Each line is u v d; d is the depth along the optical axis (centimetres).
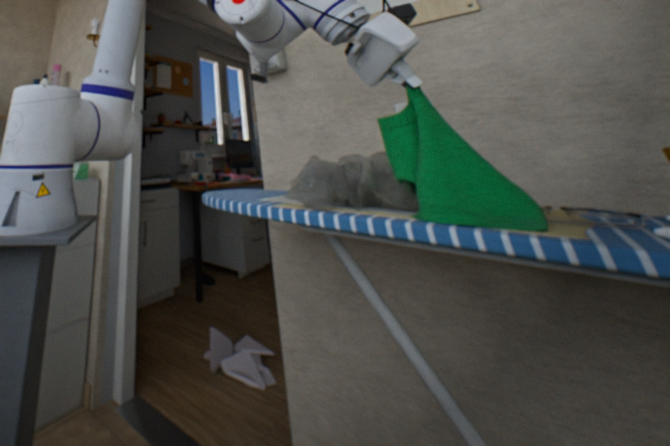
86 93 86.3
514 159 65.9
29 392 55.4
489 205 42.4
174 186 266.6
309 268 87.1
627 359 51.4
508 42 71.3
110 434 117.8
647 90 56.8
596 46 62.3
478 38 75.1
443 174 46.0
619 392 51.1
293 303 87.6
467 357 63.2
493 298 62.9
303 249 89.5
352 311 78.0
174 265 235.8
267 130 107.2
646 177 54.6
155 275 222.9
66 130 70.2
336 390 76.1
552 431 54.4
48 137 67.0
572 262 33.1
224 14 57.0
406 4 56.9
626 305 52.7
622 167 56.5
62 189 65.7
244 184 290.0
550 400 55.3
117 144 84.3
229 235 283.7
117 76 89.0
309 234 89.4
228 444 113.4
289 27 66.4
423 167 47.9
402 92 82.9
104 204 159.2
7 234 57.3
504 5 73.4
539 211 40.5
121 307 145.3
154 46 354.9
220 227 292.3
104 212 157.5
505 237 36.8
